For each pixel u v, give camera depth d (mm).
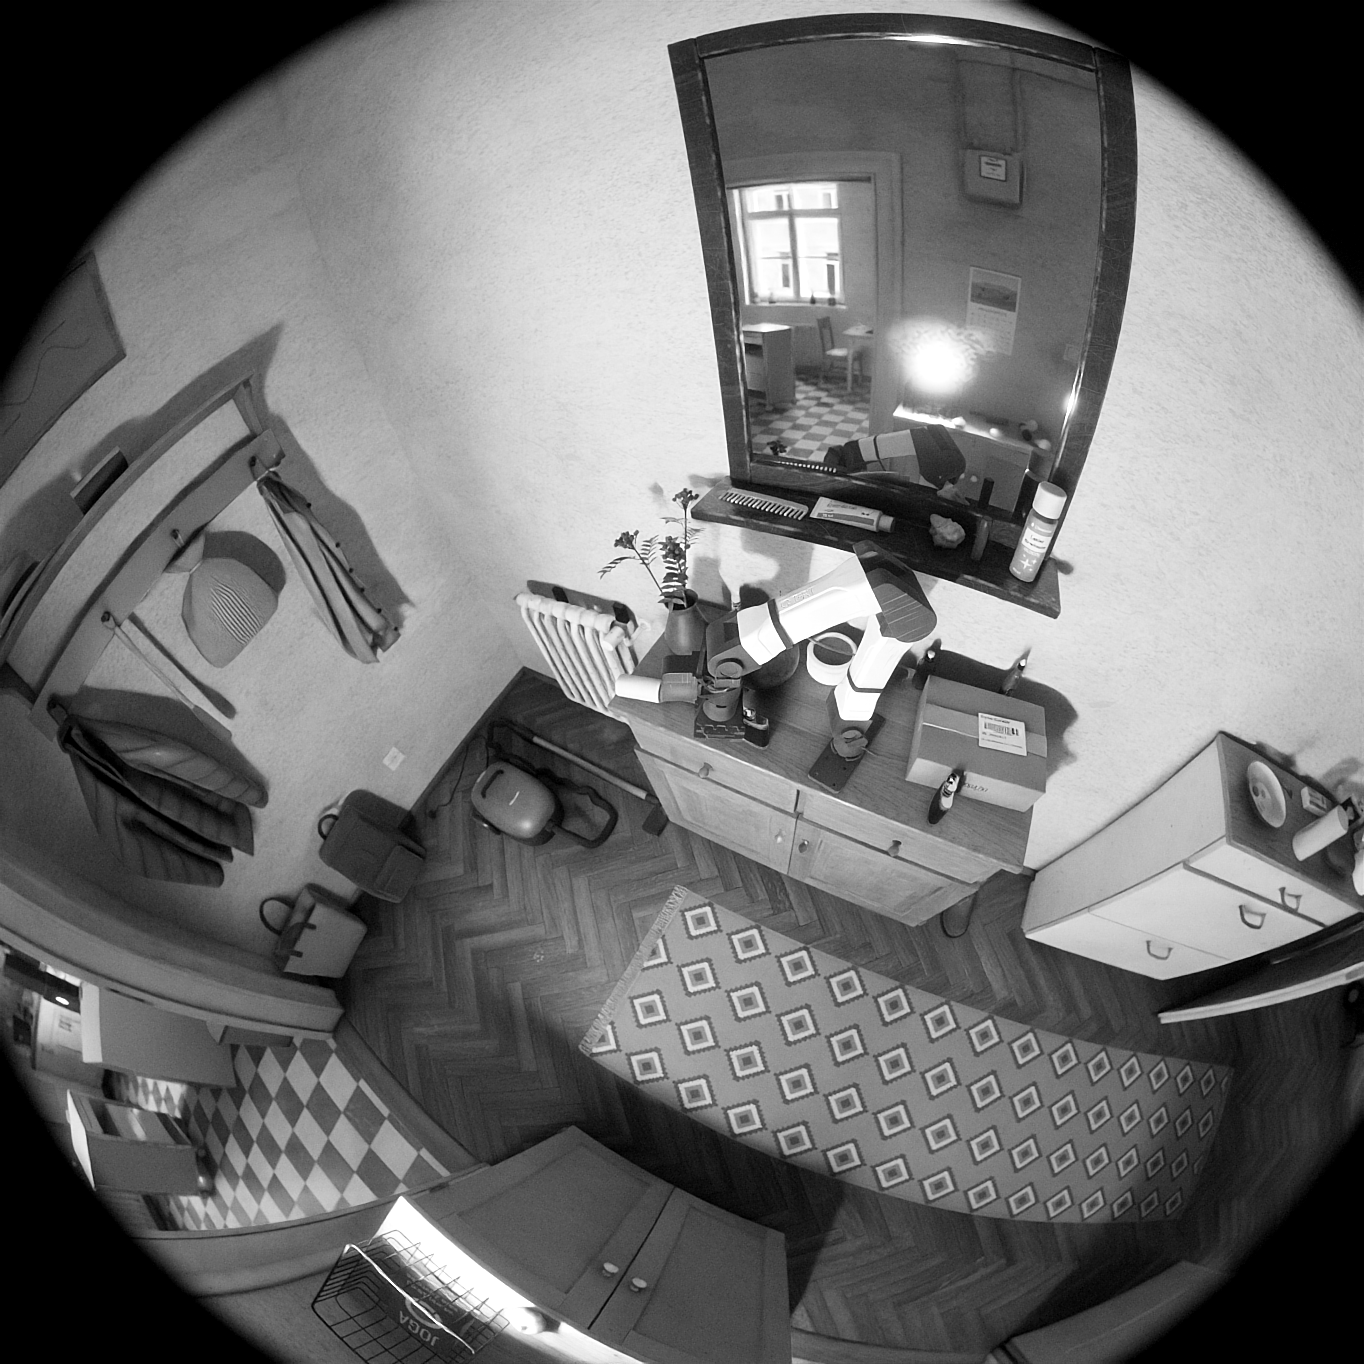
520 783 1613
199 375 485
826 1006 1244
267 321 576
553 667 1689
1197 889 564
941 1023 1138
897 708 906
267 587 896
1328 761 345
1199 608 463
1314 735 362
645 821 1680
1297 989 327
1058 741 884
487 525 1379
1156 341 253
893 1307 508
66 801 396
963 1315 397
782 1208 851
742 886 1527
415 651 1629
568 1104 1132
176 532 578
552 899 1570
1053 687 791
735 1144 1012
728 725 751
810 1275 666
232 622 815
